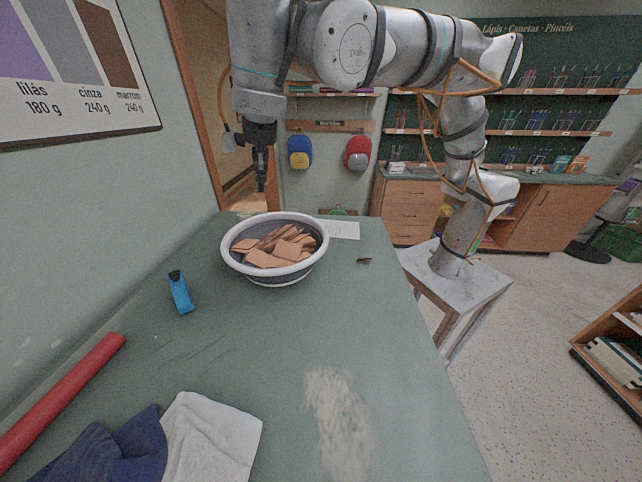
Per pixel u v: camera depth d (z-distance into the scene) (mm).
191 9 2428
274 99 353
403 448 320
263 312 531
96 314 518
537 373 1224
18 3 362
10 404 365
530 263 2089
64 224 448
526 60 1648
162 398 374
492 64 391
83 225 483
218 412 332
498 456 932
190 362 426
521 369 1242
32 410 327
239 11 289
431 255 947
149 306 544
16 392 388
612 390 1126
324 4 264
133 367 417
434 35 317
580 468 902
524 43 1595
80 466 277
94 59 480
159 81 674
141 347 452
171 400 371
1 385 370
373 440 328
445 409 362
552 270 2001
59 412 346
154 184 672
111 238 546
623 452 945
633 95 1728
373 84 348
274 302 558
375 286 609
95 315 516
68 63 434
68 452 298
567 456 933
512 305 1644
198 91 2617
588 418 1048
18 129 369
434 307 1624
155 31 651
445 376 407
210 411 334
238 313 528
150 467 262
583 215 1864
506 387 1162
